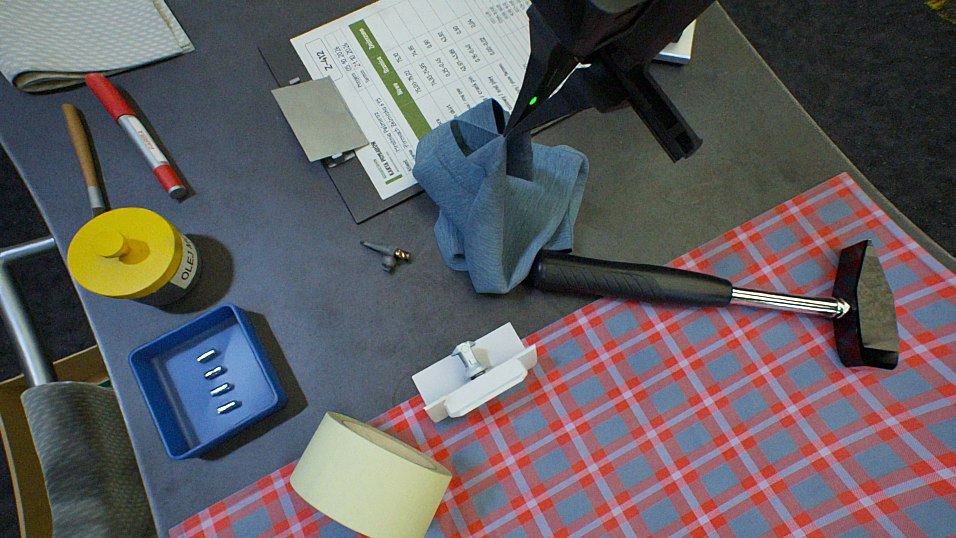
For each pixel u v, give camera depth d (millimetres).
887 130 1481
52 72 507
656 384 441
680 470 422
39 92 515
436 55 531
